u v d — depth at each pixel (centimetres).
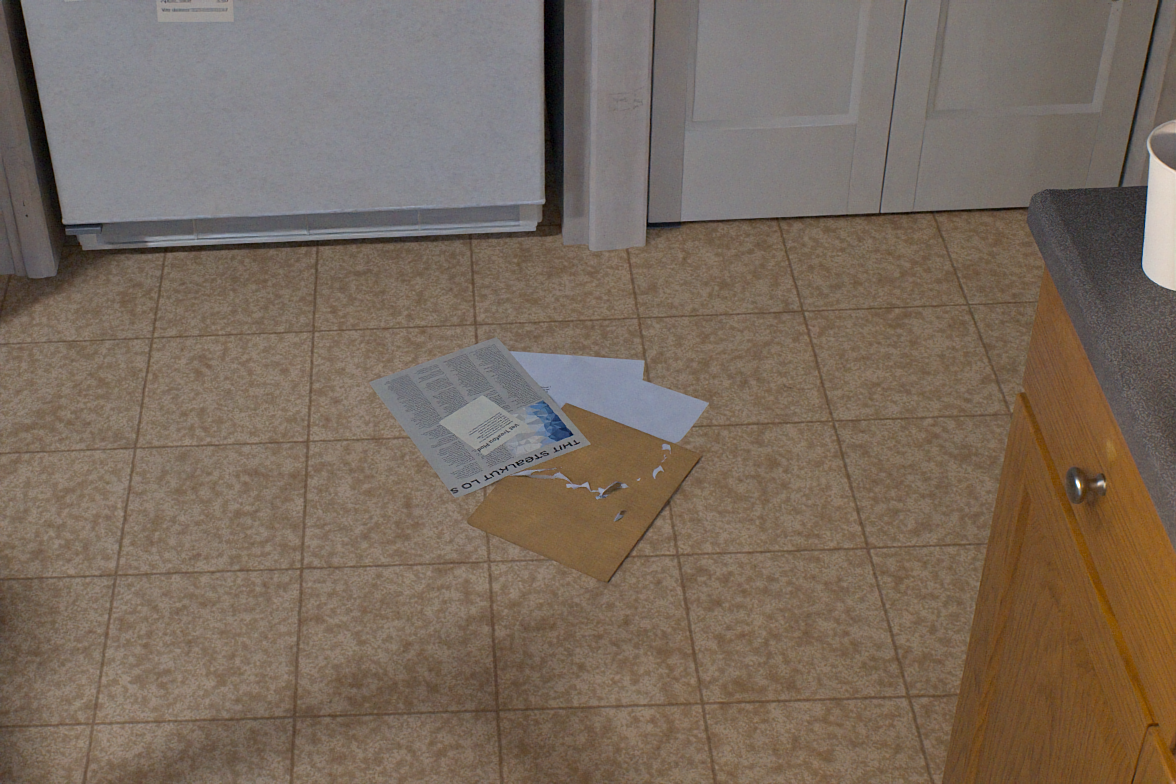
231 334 296.1
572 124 295.4
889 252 303.1
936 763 225.1
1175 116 292.0
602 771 226.9
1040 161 302.9
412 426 276.9
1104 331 146.0
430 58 282.3
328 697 238.1
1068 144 300.9
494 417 277.2
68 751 233.7
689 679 237.2
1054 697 165.8
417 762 229.5
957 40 290.7
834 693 234.2
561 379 282.4
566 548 255.4
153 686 241.1
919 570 249.3
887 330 288.0
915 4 285.8
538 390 281.2
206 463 273.2
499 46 281.0
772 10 287.7
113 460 274.8
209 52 281.9
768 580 249.5
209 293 304.6
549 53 326.9
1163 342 144.4
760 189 306.4
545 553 254.9
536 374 284.4
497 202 298.1
